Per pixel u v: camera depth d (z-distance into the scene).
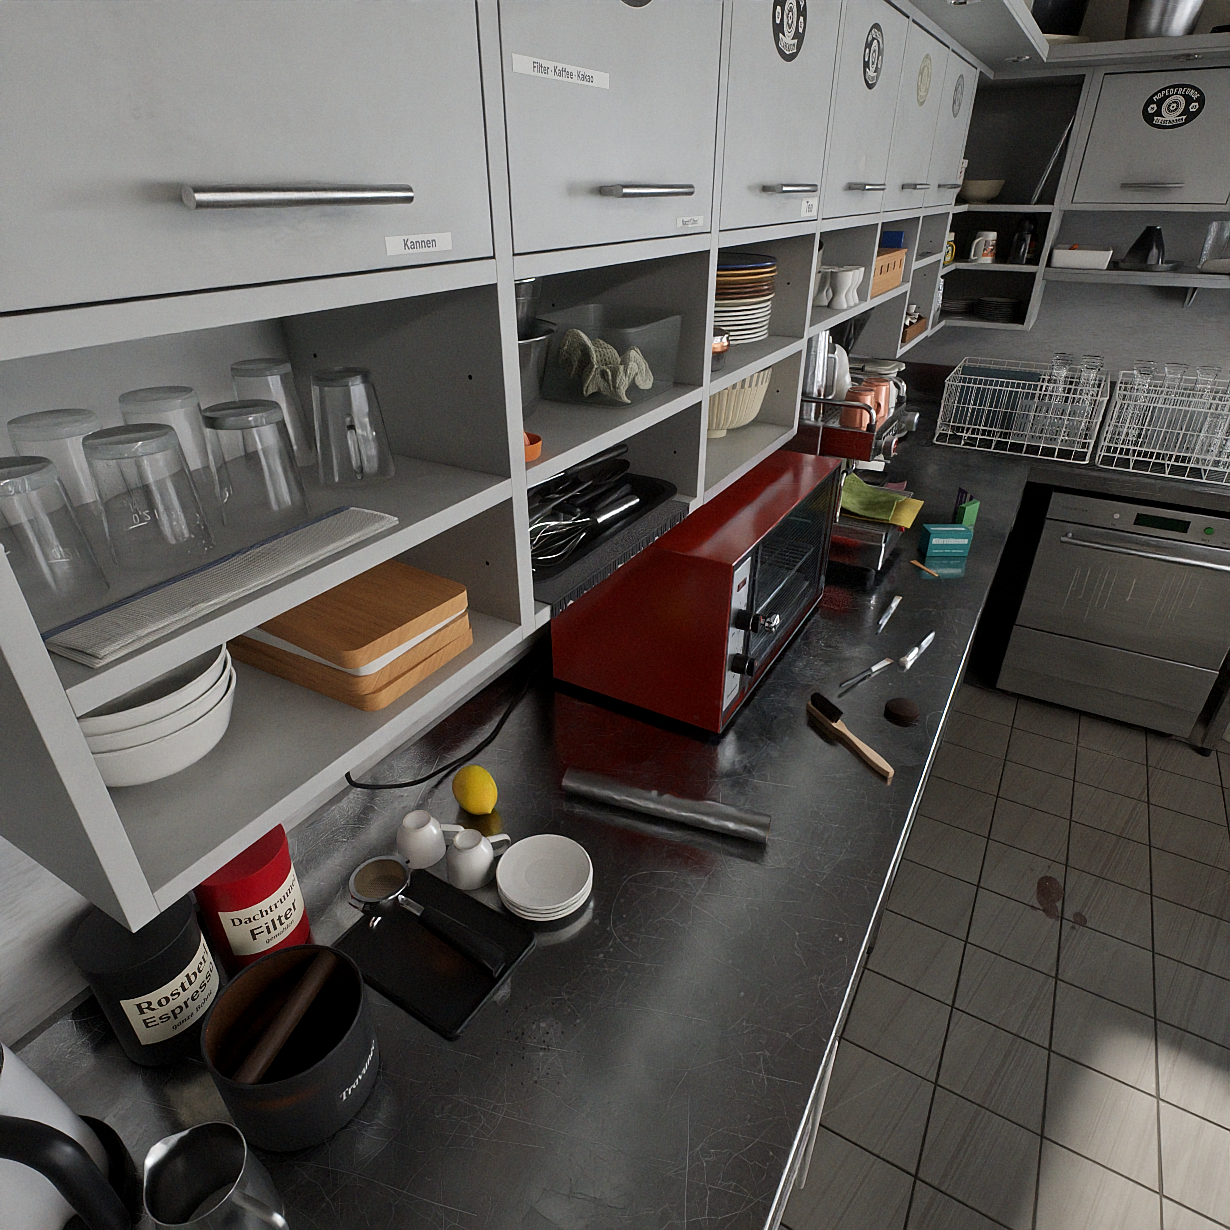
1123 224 2.607
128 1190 0.668
